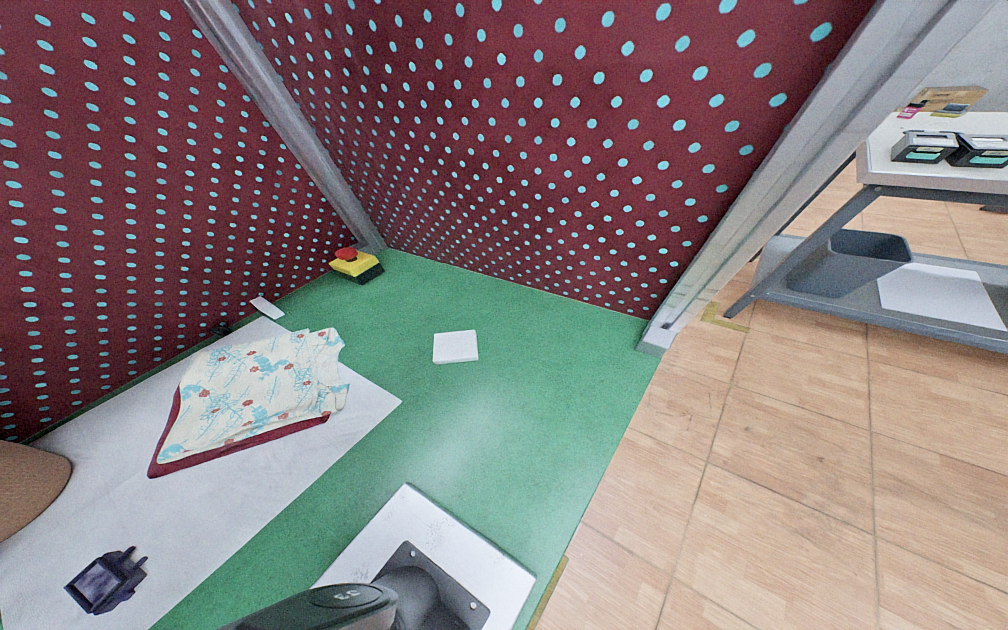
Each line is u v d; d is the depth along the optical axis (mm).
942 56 137
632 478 908
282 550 287
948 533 752
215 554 289
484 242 493
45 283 356
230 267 497
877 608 673
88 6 293
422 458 338
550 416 359
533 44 236
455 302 530
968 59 2203
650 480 900
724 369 1147
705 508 837
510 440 343
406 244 637
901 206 1846
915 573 707
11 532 313
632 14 196
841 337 1201
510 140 315
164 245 421
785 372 1114
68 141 321
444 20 252
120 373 453
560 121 274
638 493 879
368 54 311
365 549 271
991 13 2024
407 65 301
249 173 456
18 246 329
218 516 314
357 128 412
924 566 714
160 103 357
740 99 205
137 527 313
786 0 164
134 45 324
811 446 925
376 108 366
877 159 735
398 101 342
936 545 738
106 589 265
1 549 311
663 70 212
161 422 405
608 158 281
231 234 476
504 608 235
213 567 282
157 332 463
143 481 348
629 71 221
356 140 434
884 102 156
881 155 750
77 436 402
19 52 278
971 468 845
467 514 294
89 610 254
